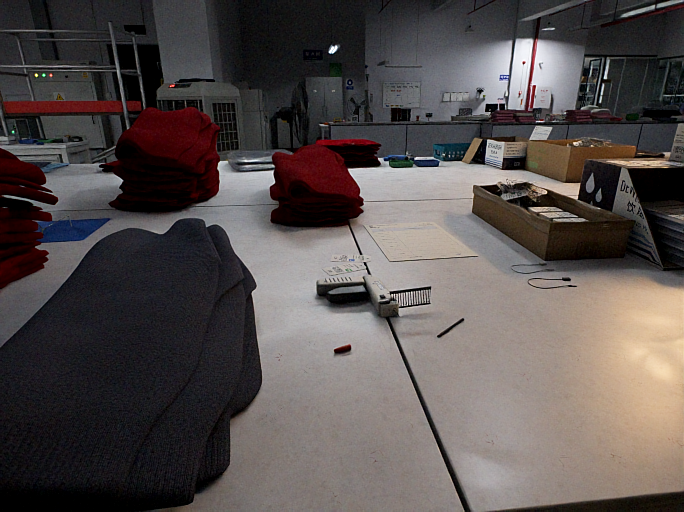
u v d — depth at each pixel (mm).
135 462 372
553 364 568
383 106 15325
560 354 591
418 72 15065
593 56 15520
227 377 474
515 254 976
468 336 637
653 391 515
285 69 10394
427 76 15144
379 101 15264
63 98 6532
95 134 6757
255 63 10277
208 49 5099
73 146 4275
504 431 454
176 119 1552
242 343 545
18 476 340
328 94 10279
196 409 425
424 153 7276
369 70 14869
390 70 14942
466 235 1116
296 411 485
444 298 760
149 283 600
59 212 1377
